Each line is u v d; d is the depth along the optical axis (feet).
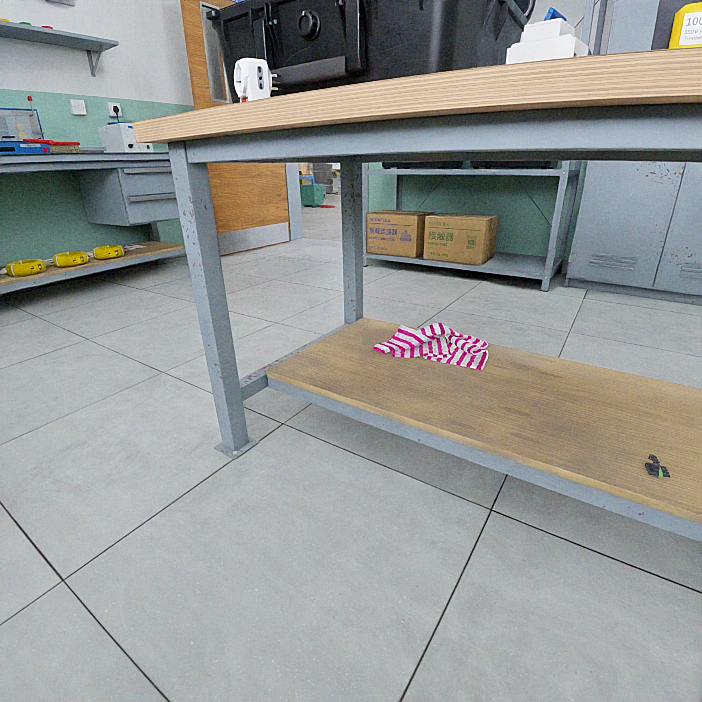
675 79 1.016
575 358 4.926
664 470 2.163
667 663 1.817
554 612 2.086
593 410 2.768
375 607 2.147
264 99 1.772
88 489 2.977
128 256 8.338
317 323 6.181
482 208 9.469
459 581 2.278
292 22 2.056
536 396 2.956
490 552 2.448
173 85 9.938
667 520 2.016
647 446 2.390
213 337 2.909
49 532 2.601
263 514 2.761
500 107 1.325
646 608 2.075
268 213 12.114
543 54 1.542
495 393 3.007
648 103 1.166
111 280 8.992
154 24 9.165
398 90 1.438
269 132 1.999
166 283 8.610
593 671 1.811
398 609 2.134
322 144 1.859
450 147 1.550
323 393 3.122
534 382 3.149
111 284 8.658
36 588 2.226
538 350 5.159
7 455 3.338
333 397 3.075
